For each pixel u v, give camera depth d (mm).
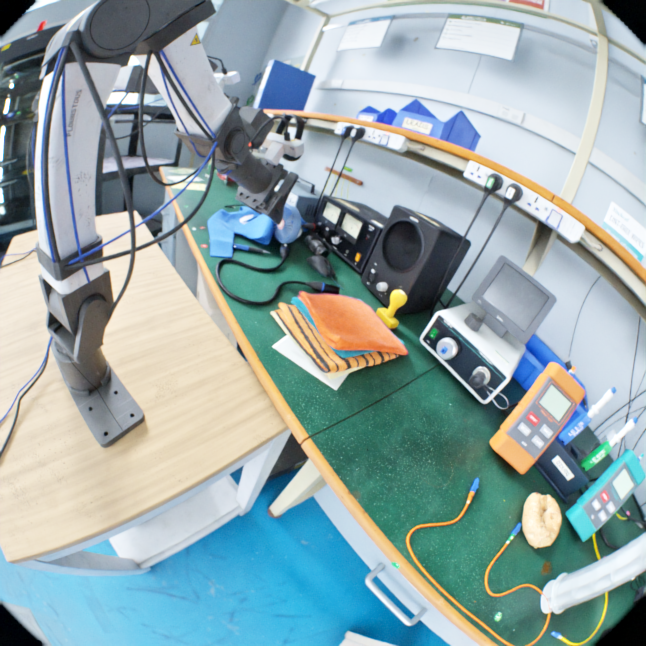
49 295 171
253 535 637
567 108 354
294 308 426
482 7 335
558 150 447
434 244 433
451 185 777
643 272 187
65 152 94
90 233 168
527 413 285
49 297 171
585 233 286
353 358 366
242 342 350
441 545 190
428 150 502
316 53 1086
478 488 258
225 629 337
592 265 403
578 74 245
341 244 671
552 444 286
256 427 298
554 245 550
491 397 362
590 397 487
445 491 249
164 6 65
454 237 452
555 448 281
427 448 296
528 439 276
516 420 293
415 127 512
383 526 203
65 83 60
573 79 274
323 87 1098
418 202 895
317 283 505
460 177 650
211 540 577
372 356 393
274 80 974
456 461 289
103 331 215
